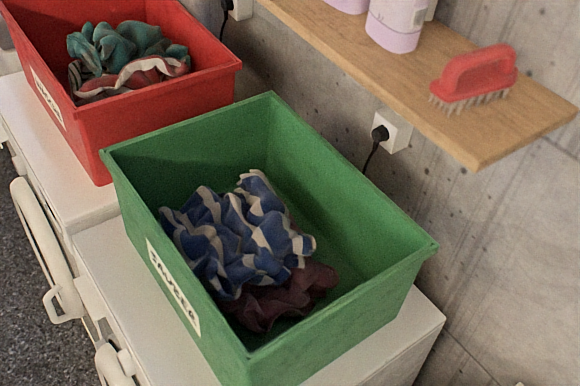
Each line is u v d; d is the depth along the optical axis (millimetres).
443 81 791
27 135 1380
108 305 1070
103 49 1272
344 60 901
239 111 1171
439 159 1154
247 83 1738
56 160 1328
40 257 1774
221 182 1277
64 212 1217
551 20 847
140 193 1140
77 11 1497
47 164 1315
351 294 849
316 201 1200
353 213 1097
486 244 1136
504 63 834
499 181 1046
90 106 1111
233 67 1273
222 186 1288
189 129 1114
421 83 869
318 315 818
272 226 999
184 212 1120
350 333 975
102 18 1551
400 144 1193
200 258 994
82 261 1162
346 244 1160
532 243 1037
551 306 1058
